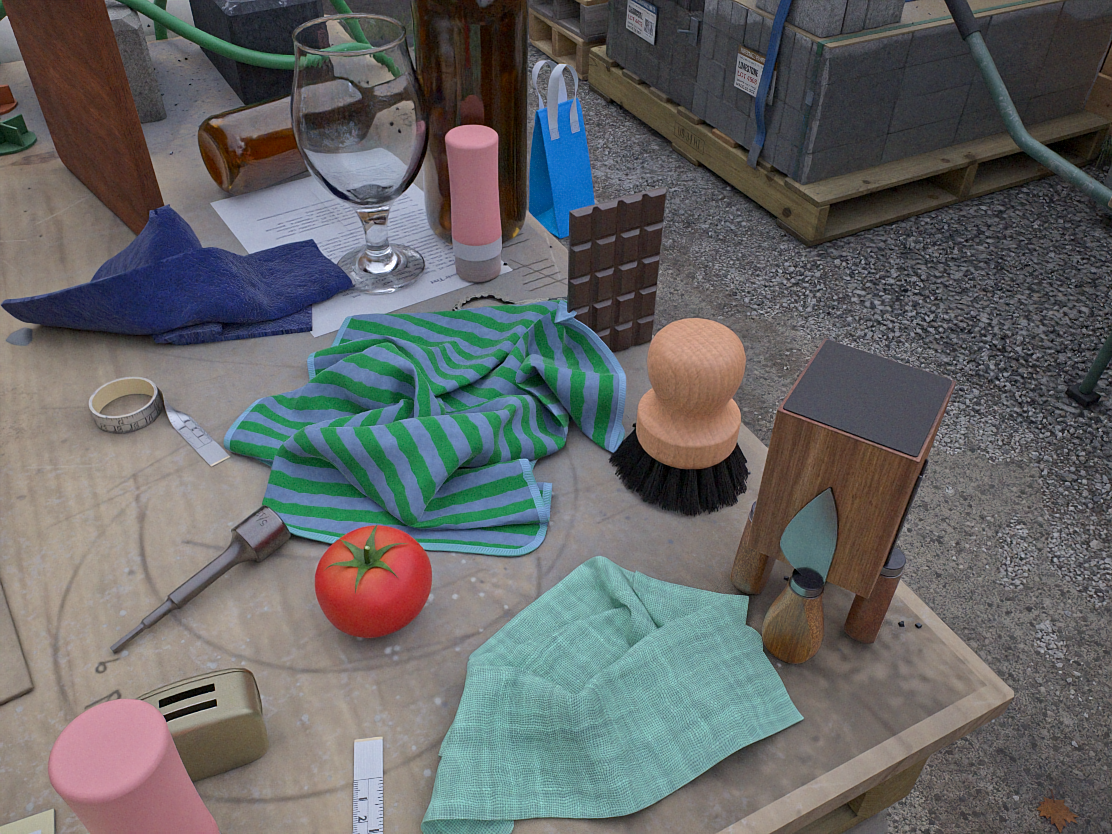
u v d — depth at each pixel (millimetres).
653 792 419
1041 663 1380
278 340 677
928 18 2163
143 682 464
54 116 821
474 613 497
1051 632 1423
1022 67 2348
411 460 532
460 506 547
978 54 1767
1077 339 1993
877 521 401
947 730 448
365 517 542
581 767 416
